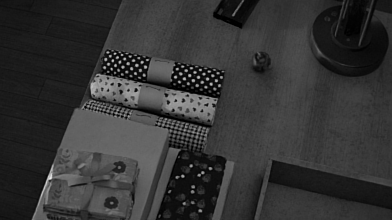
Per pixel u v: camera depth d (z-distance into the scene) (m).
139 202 1.335
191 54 1.649
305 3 1.739
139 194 1.343
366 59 1.616
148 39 1.668
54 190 1.282
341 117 1.576
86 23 2.702
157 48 1.655
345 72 1.623
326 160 1.520
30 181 2.361
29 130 2.459
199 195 1.377
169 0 1.729
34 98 2.526
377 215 1.447
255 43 1.671
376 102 1.599
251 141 1.539
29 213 2.302
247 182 1.489
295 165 1.415
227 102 1.587
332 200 1.463
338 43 1.625
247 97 1.595
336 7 1.688
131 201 1.301
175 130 1.487
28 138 2.443
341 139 1.548
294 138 1.546
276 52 1.660
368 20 1.552
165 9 1.714
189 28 1.687
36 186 2.352
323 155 1.526
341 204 1.458
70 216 1.280
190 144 1.484
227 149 1.527
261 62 1.609
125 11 1.708
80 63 2.608
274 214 1.444
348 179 1.409
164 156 1.434
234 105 1.583
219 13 1.691
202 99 1.527
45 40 2.657
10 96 2.527
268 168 1.409
